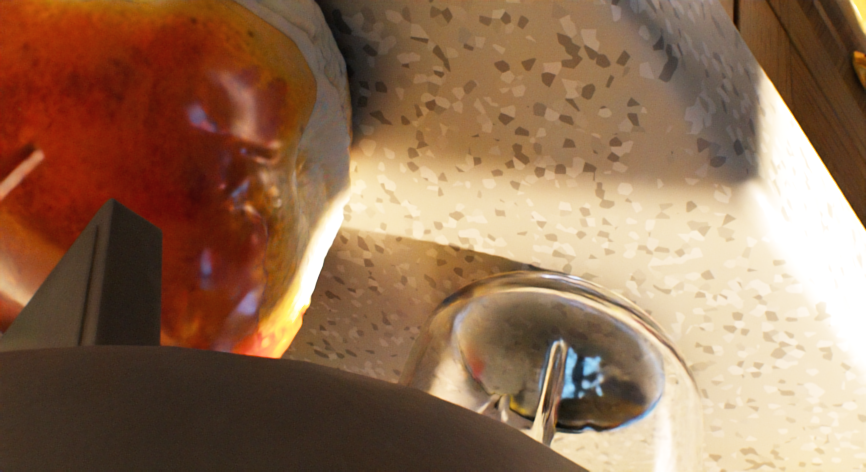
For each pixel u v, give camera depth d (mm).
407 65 126
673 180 125
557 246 144
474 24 117
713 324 145
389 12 120
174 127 96
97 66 93
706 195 125
